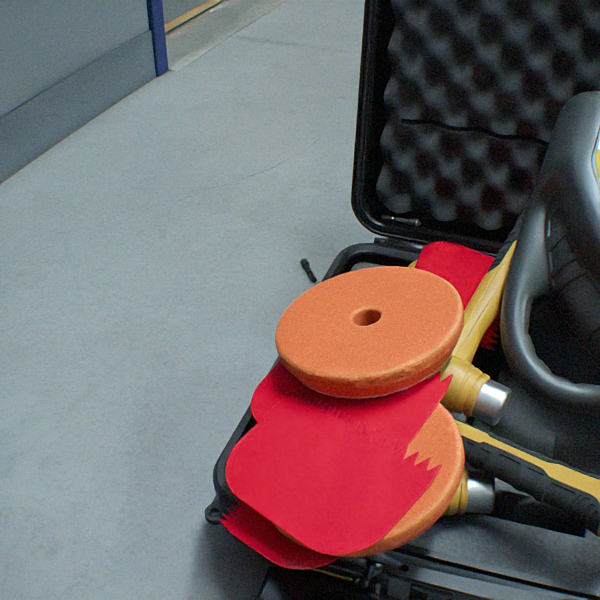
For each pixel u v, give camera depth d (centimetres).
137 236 102.4
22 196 112.2
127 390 78.6
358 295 63.2
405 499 48.8
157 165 118.8
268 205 108.2
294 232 102.4
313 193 110.7
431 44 75.7
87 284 93.8
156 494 67.6
